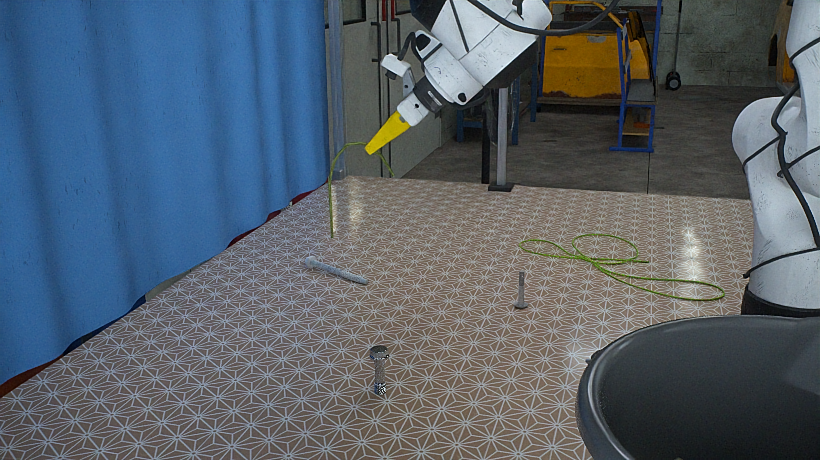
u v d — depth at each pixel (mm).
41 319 1166
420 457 944
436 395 1081
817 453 725
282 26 1880
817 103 913
